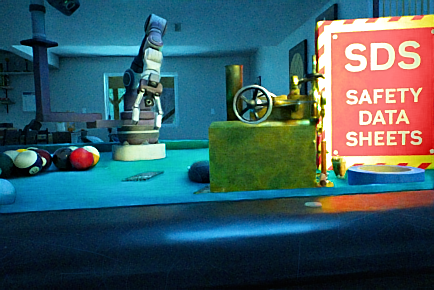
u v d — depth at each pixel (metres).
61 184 0.638
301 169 0.452
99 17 3.780
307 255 0.208
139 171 0.794
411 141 0.706
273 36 4.820
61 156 0.833
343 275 0.211
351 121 0.718
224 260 0.202
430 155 0.704
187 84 7.273
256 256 0.205
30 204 0.288
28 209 0.270
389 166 0.581
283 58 5.067
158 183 0.620
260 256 0.205
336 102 0.719
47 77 0.802
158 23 0.969
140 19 3.891
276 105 0.446
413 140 0.706
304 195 0.294
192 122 7.336
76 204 0.283
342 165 0.610
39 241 0.204
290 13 3.826
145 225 0.223
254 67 7.018
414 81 0.698
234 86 0.497
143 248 0.203
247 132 0.467
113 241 0.206
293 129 0.451
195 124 7.347
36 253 0.196
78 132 6.360
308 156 0.449
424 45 0.691
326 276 0.210
